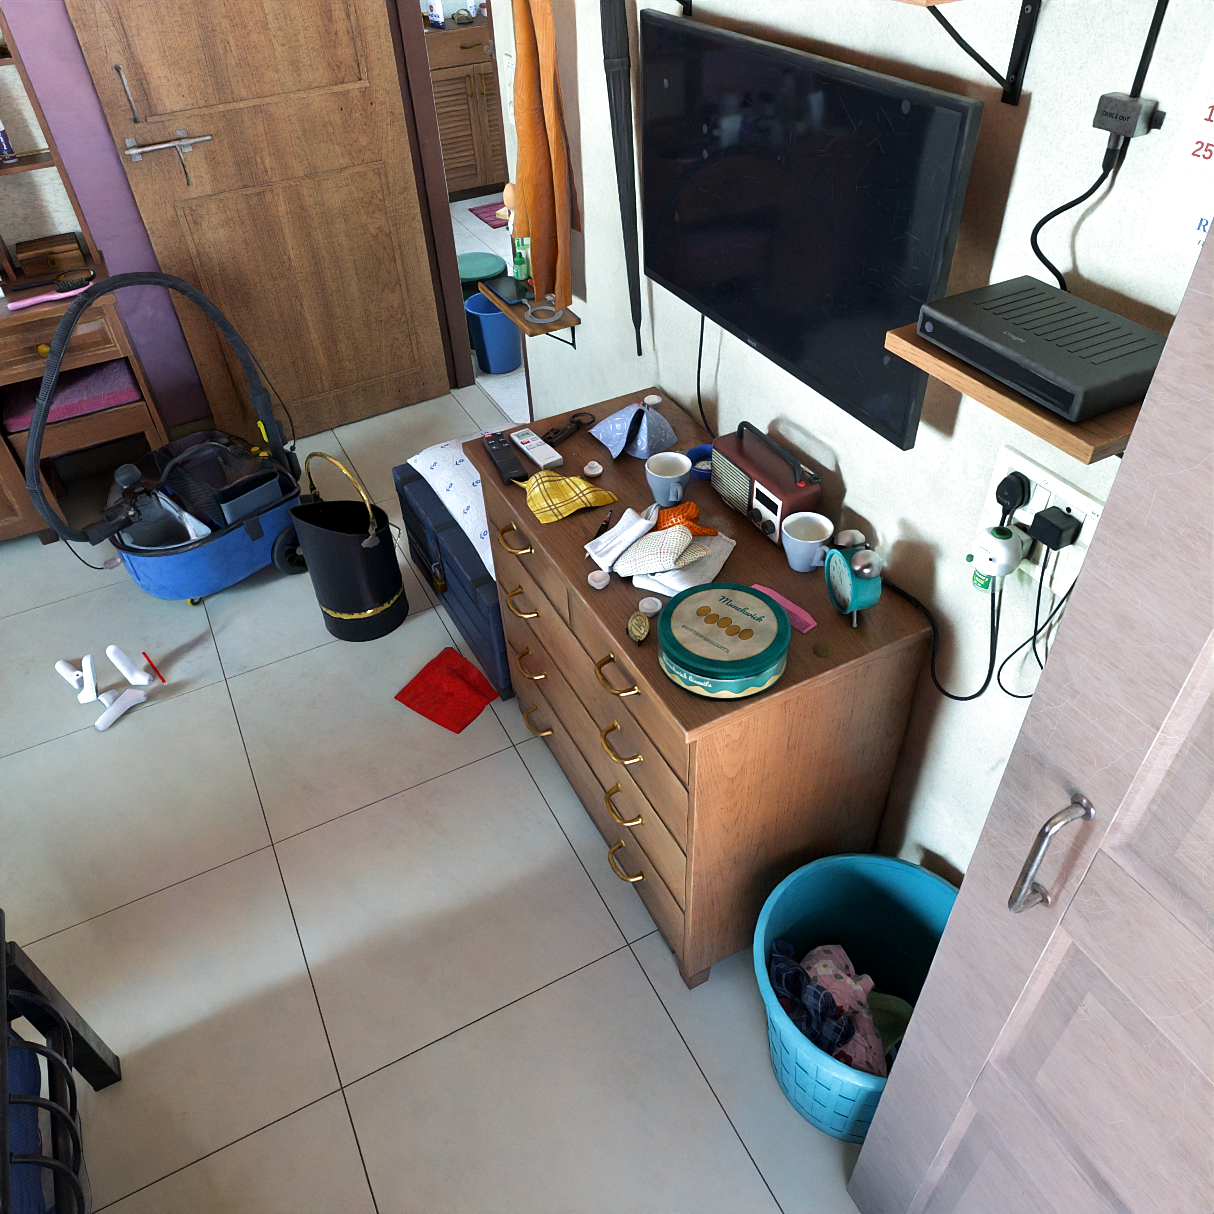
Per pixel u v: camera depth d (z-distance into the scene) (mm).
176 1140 1674
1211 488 571
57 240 2841
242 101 2787
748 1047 1748
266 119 2848
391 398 3578
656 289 1908
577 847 2095
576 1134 1650
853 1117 1510
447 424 3523
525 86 1939
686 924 1676
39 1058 1797
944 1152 1195
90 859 2134
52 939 1986
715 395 1835
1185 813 679
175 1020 1840
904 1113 1256
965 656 1418
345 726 2402
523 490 1752
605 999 1831
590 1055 1751
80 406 2861
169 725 2434
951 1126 1149
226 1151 1657
